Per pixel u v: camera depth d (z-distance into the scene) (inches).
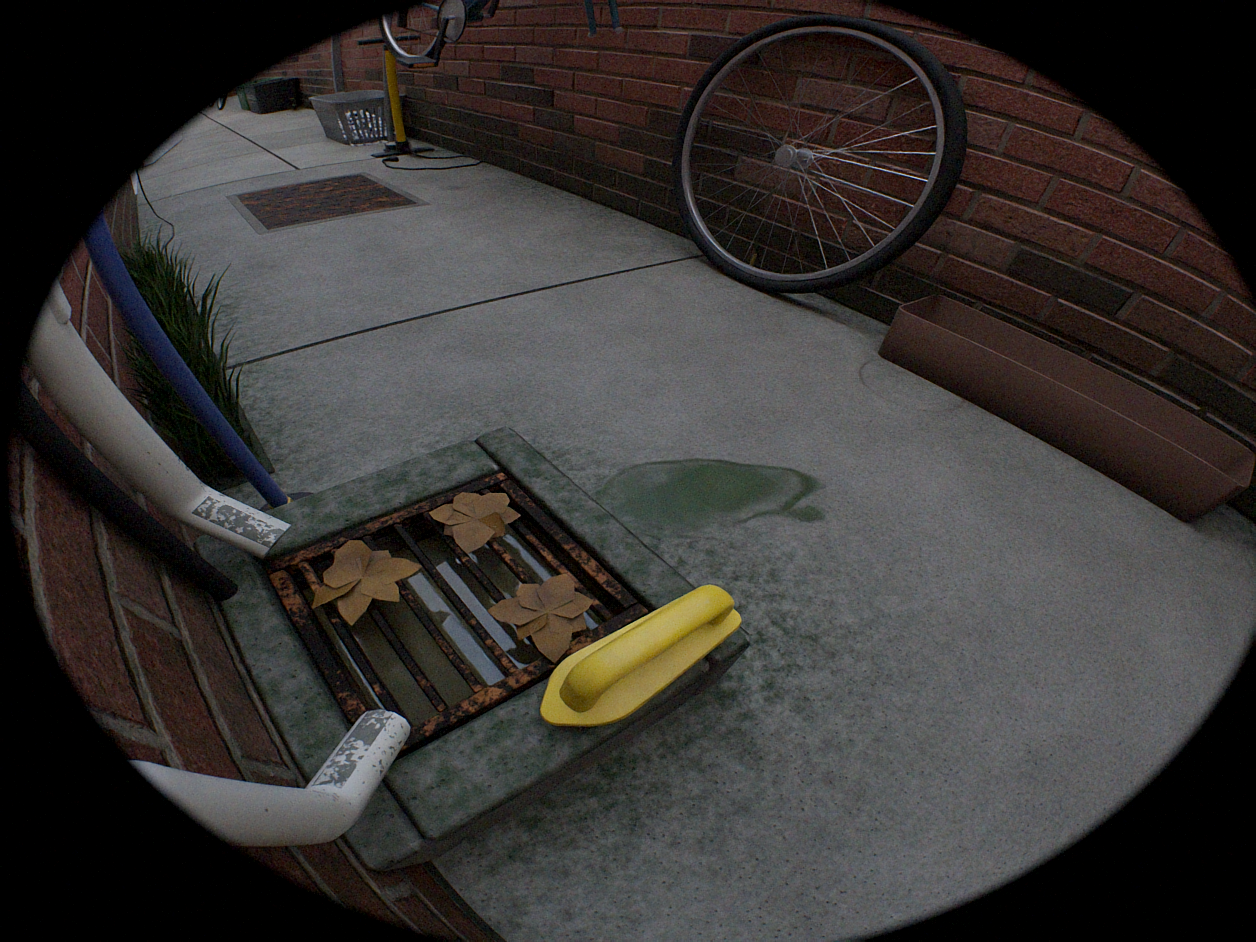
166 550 13.26
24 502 8.11
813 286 43.95
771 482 29.78
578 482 28.60
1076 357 35.27
